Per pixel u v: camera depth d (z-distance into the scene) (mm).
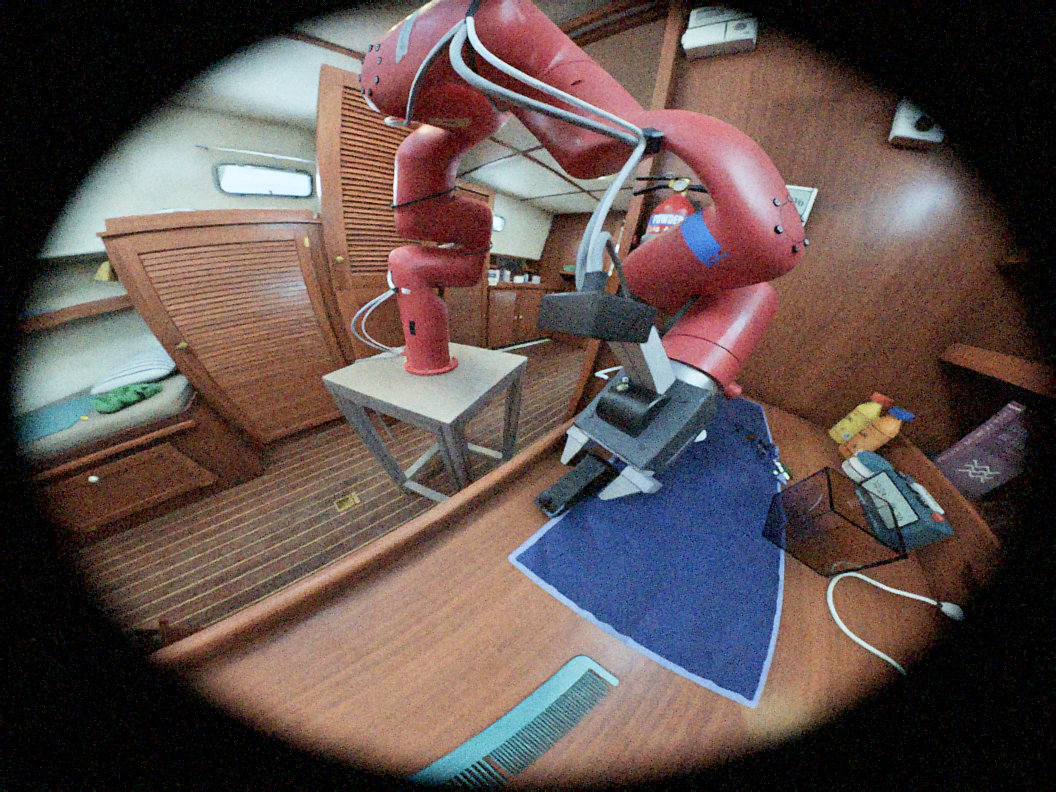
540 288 2279
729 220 80
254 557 426
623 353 135
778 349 349
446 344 459
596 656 71
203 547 373
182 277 347
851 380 272
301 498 688
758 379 397
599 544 144
